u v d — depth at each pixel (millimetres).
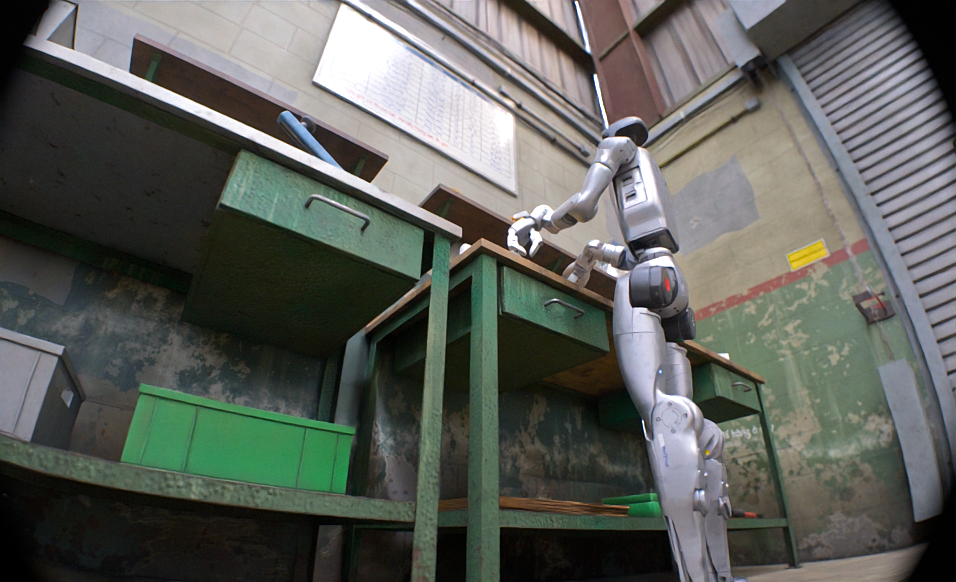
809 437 2026
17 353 596
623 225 1168
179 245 1117
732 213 2738
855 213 2118
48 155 824
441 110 2374
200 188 932
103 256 1139
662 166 3303
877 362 1871
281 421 842
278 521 1171
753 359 2377
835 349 2045
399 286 989
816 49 2450
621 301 990
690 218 2990
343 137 1565
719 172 2898
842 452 1885
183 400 750
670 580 1571
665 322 1147
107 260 1143
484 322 1041
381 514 729
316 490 836
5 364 579
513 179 2544
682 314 1109
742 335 2469
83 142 803
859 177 2074
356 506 710
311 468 846
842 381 1978
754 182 2666
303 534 1199
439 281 1003
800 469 2014
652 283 968
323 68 1953
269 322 1161
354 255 894
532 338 1230
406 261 969
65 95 701
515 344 1268
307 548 1191
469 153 2379
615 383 1996
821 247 2229
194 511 1058
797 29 2451
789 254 2366
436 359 915
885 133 2032
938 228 1723
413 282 982
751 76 2873
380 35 2307
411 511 763
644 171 1167
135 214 1005
